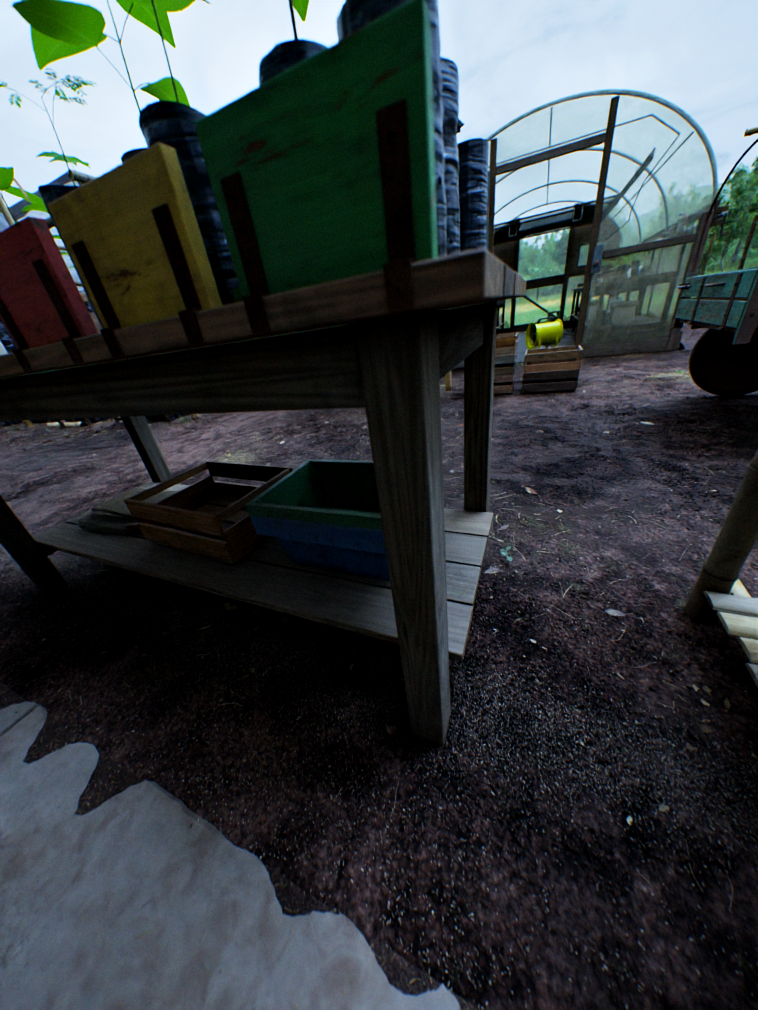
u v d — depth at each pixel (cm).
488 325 80.1
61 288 43.4
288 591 84.7
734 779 57.2
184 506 125.4
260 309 32.2
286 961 46.9
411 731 69.9
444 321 46.8
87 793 69.2
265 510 81.3
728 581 76.4
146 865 57.8
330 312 29.9
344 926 49.0
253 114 25.9
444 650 58.1
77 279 605.7
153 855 58.8
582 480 153.5
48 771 73.6
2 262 45.4
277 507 79.4
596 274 468.7
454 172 37.9
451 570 83.2
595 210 358.9
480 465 98.2
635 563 103.9
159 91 45.2
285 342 38.4
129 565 105.5
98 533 128.4
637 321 434.0
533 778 61.0
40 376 61.6
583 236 708.6
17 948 51.4
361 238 27.1
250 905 52.0
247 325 33.9
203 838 59.9
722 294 160.6
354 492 101.9
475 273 24.3
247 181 28.4
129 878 56.6
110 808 65.9
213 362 44.0
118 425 443.9
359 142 24.2
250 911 51.5
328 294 29.2
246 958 47.6
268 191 28.1
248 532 99.4
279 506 79.7
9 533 121.3
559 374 287.9
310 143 25.4
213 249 39.2
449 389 359.7
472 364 85.7
